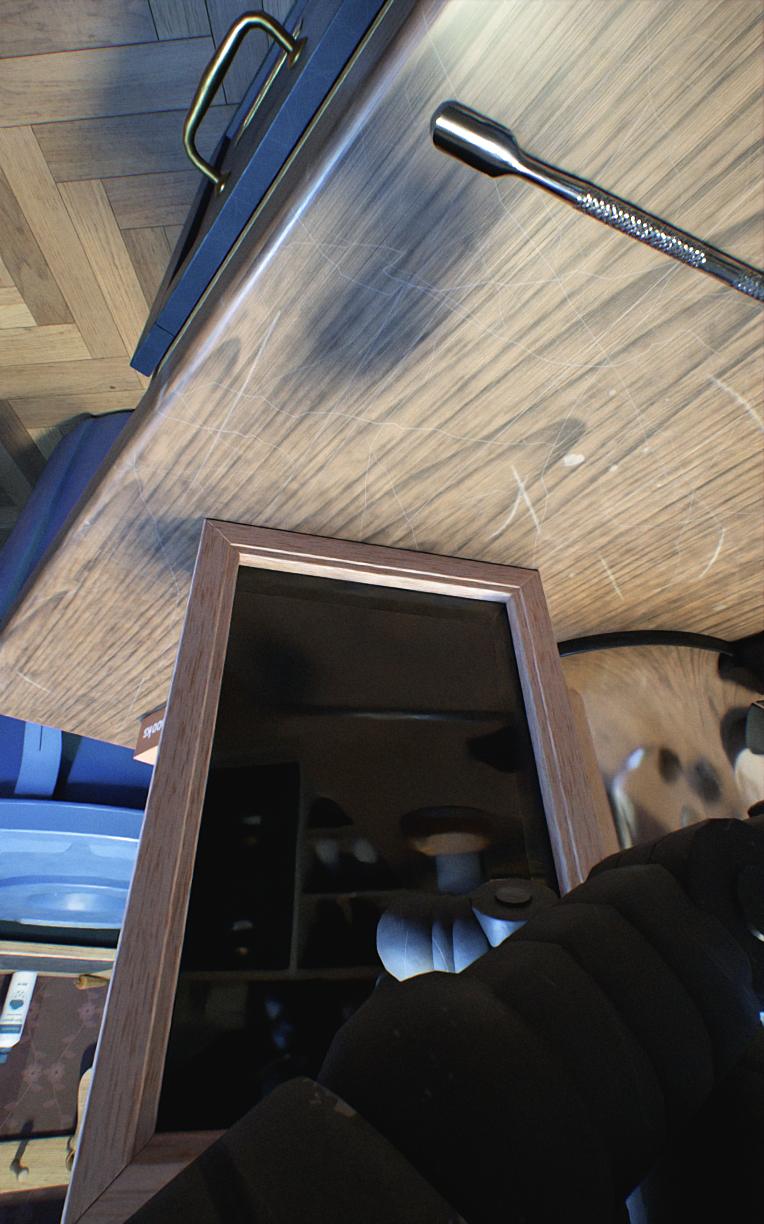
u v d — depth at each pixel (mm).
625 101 119
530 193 132
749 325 156
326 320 154
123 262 986
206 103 424
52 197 909
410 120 121
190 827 151
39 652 283
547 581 243
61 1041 1552
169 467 193
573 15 109
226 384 169
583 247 141
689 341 160
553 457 191
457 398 173
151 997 129
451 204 133
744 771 237
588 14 109
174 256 599
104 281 1010
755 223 137
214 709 171
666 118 121
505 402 175
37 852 738
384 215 135
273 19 392
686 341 160
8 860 769
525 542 224
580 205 129
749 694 266
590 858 172
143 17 751
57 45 771
